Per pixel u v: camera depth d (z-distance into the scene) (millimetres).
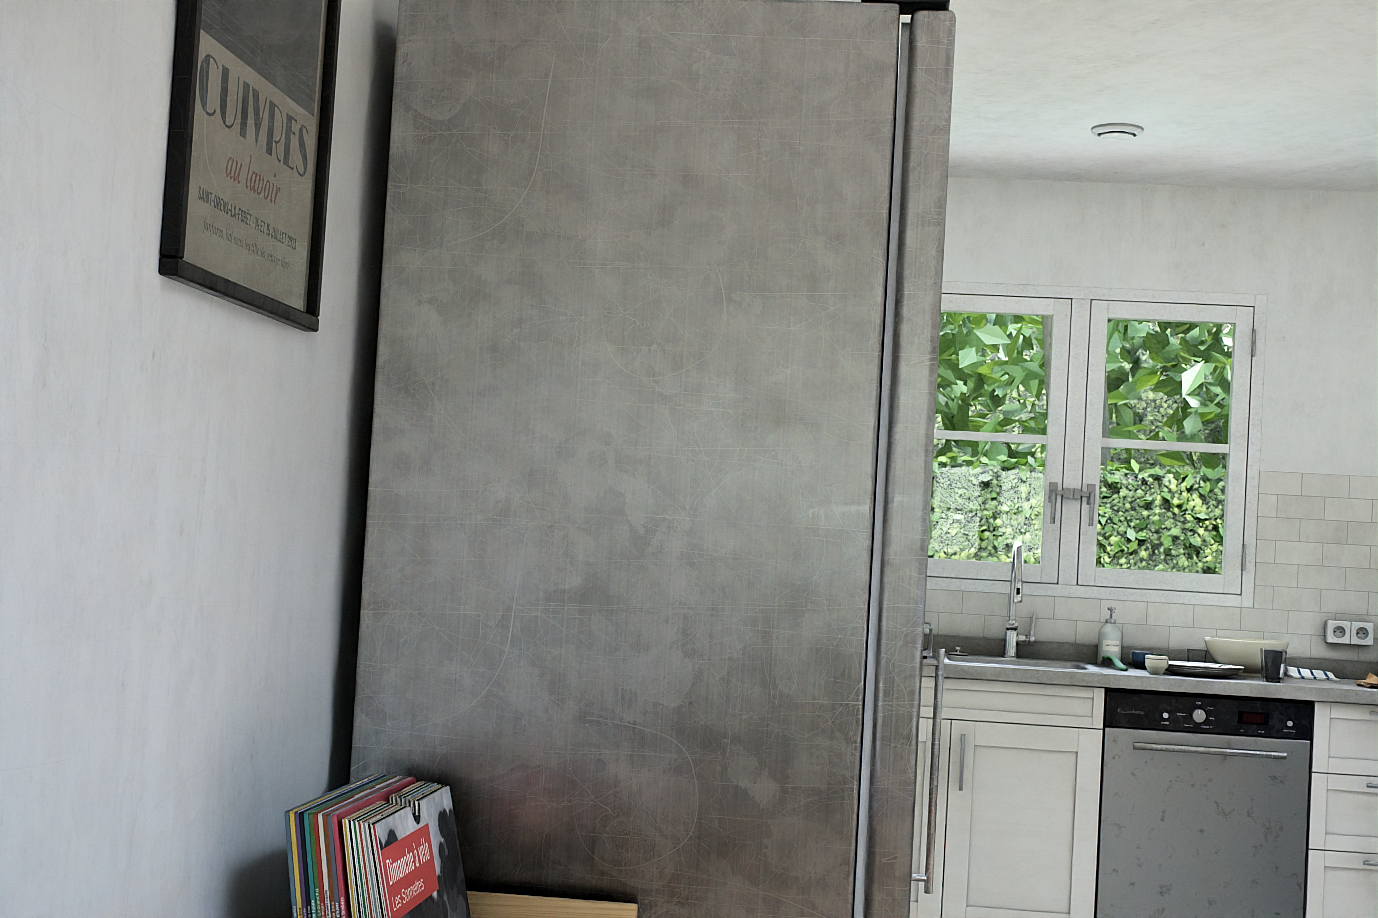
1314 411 6307
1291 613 6283
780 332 2191
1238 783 5697
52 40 1422
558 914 2133
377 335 2364
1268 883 5676
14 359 1387
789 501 2182
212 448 1804
